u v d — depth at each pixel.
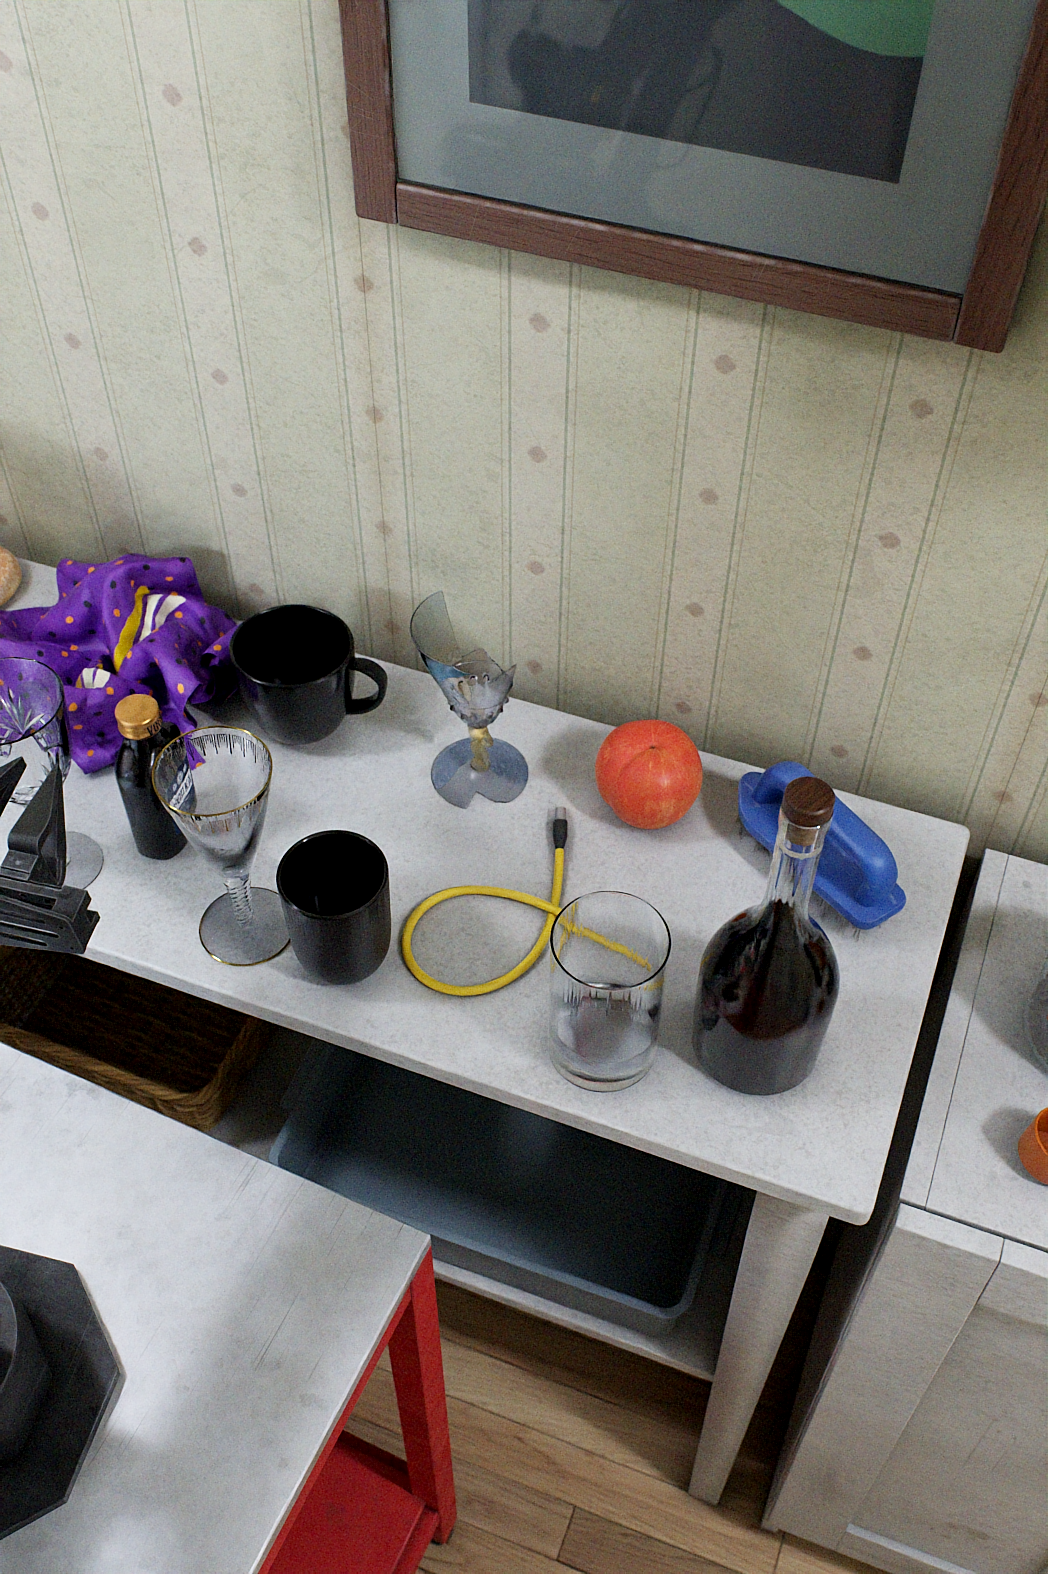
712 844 1.229
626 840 1.231
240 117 1.033
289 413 1.209
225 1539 0.987
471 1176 1.555
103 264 1.168
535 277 1.039
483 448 1.163
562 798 1.258
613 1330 1.459
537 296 1.049
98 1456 1.019
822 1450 1.386
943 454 1.023
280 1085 1.622
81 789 1.263
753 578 1.159
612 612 1.238
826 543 1.111
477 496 1.200
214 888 1.200
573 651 1.286
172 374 1.225
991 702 1.162
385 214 1.016
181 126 1.054
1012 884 1.230
